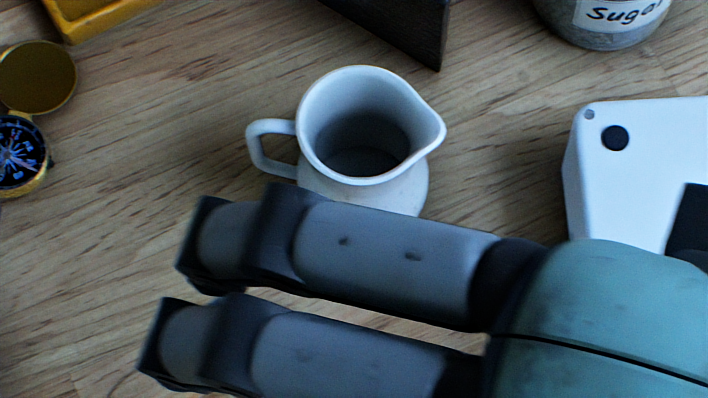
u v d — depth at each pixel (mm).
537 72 931
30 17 915
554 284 280
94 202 887
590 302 275
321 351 300
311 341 302
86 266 877
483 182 909
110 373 861
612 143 848
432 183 906
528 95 926
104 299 872
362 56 925
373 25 919
